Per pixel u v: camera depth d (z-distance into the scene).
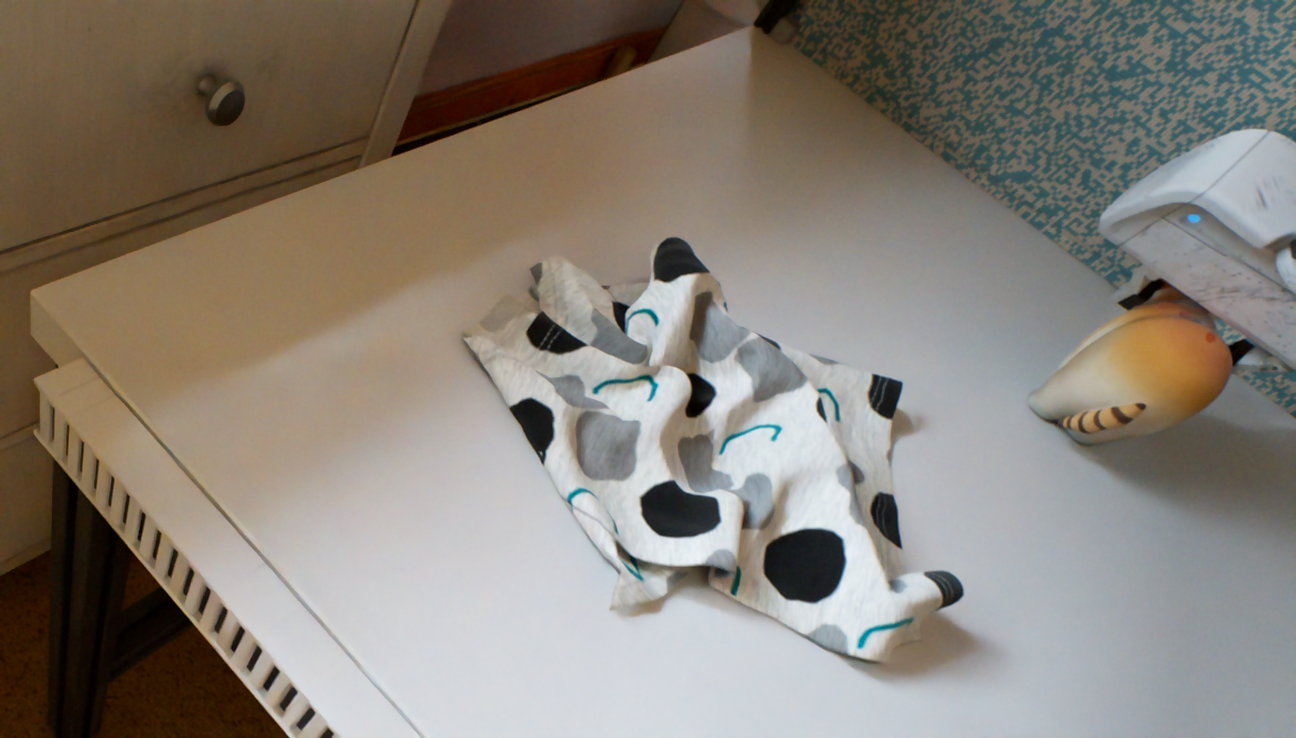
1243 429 0.705
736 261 0.629
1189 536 0.607
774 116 0.767
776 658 0.448
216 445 0.419
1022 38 0.740
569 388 0.497
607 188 0.631
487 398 0.486
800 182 0.718
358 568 0.405
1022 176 0.783
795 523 0.476
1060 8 0.716
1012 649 0.500
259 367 0.451
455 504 0.441
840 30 0.824
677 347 0.505
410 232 0.542
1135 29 0.693
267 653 0.376
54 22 0.486
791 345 0.594
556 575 0.435
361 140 0.782
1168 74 0.693
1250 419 0.716
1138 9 0.687
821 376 0.564
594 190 0.625
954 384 0.626
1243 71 0.665
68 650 0.774
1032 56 0.741
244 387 0.442
